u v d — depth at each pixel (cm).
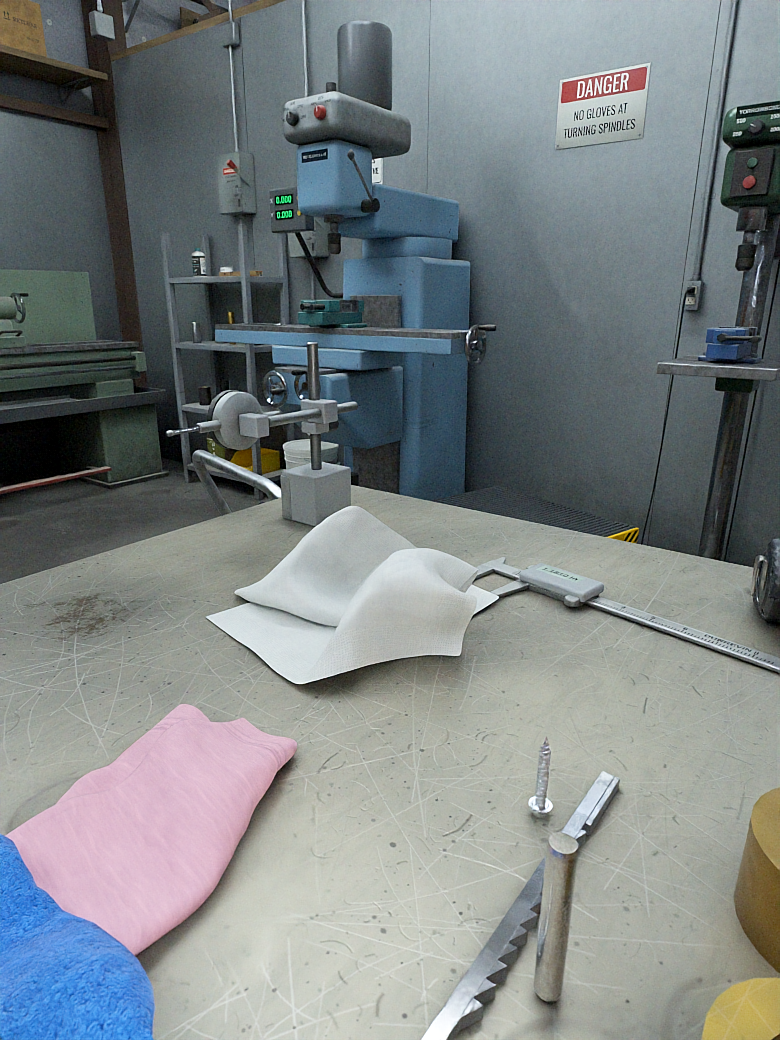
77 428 428.5
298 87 347.7
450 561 49.1
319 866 29.1
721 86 238.8
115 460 422.6
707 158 248.5
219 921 26.5
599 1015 23.1
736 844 30.3
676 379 274.6
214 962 24.9
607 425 296.5
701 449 275.7
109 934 23.1
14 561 305.3
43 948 22.0
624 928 26.3
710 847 30.2
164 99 407.4
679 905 27.3
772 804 27.1
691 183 253.6
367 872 28.8
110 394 424.1
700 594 56.1
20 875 25.7
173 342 408.4
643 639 48.6
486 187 301.6
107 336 486.0
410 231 280.3
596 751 36.5
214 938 25.8
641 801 32.9
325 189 246.9
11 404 415.0
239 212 382.7
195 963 24.8
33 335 429.6
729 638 48.8
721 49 237.6
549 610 53.1
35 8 385.0
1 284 408.9
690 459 279.3
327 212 252.1
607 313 284.2
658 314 272.3
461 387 318.3
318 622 49.5
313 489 71.1
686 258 261.4
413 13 301.1
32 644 47.7
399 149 263.7
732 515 273.0
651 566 61.9
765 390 256.6
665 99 251.7
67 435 438.3
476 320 321.3
